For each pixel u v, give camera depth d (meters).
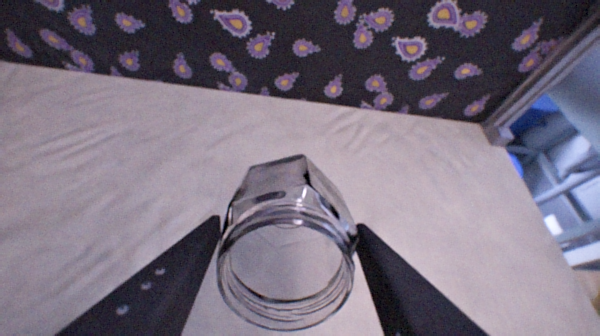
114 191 0.348
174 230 0.327
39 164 0.358
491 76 0.434
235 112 0.462
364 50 0.410
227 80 0.471
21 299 0.267
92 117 0.417
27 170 0.351
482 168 0.452
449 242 0.362
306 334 0.278
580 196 1.208
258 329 0.276
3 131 0.383
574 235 0.803
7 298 0.266
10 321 0.256
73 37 0.421
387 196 0.394
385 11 0.362
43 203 0.328
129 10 0.381
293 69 0.445
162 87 0.478
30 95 0.429
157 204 0.344
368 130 0.474
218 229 0.127
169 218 0.335
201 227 0.117
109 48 0.433
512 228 0.387
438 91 0.465
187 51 0.429
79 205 0.331
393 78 0.448
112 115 0.425
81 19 0.396
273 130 0.447
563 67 0.390
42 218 0.317
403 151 0.454
